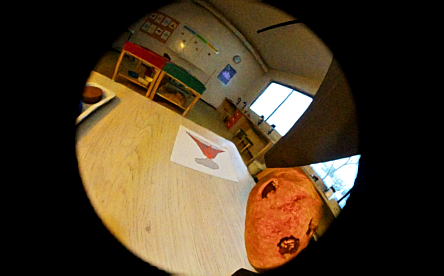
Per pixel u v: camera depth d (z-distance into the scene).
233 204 0.195
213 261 0.077
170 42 2.100
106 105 0.129
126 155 0.116
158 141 0.187
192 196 0.151
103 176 0.071
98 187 0.059
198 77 3.144
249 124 2.987
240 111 2.845
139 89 1.279
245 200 0.230
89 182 0.052
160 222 0.088
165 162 0.165
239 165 0.365
